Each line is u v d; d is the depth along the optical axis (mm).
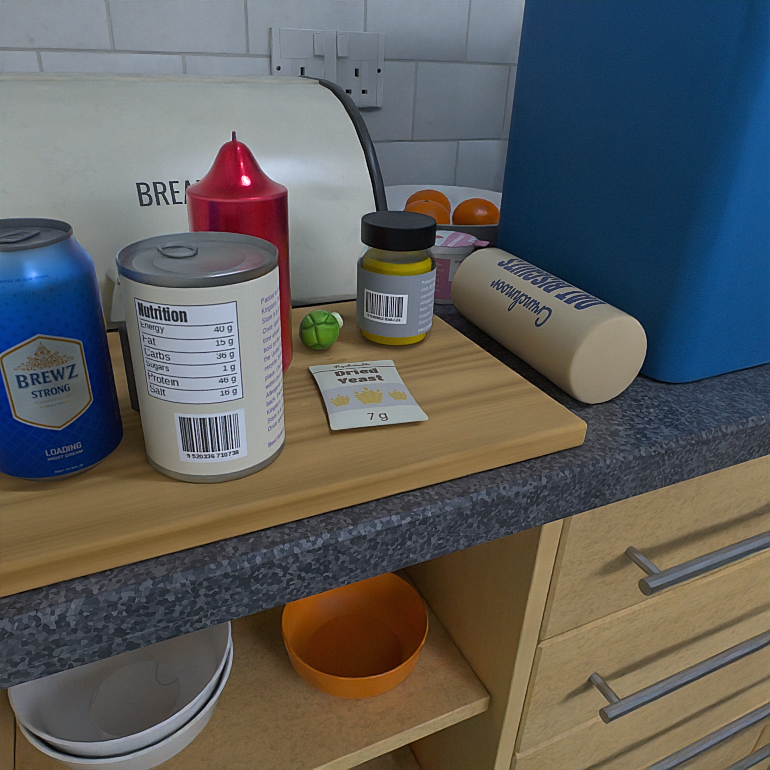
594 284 535
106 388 329
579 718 589
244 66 773
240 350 308
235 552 317
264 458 346
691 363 488
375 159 611
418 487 366
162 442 329
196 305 290
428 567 623
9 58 674
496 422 402
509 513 382
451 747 646
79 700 493
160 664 531
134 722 485
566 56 517
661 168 456
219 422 320
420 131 904
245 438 331
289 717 523
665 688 550
